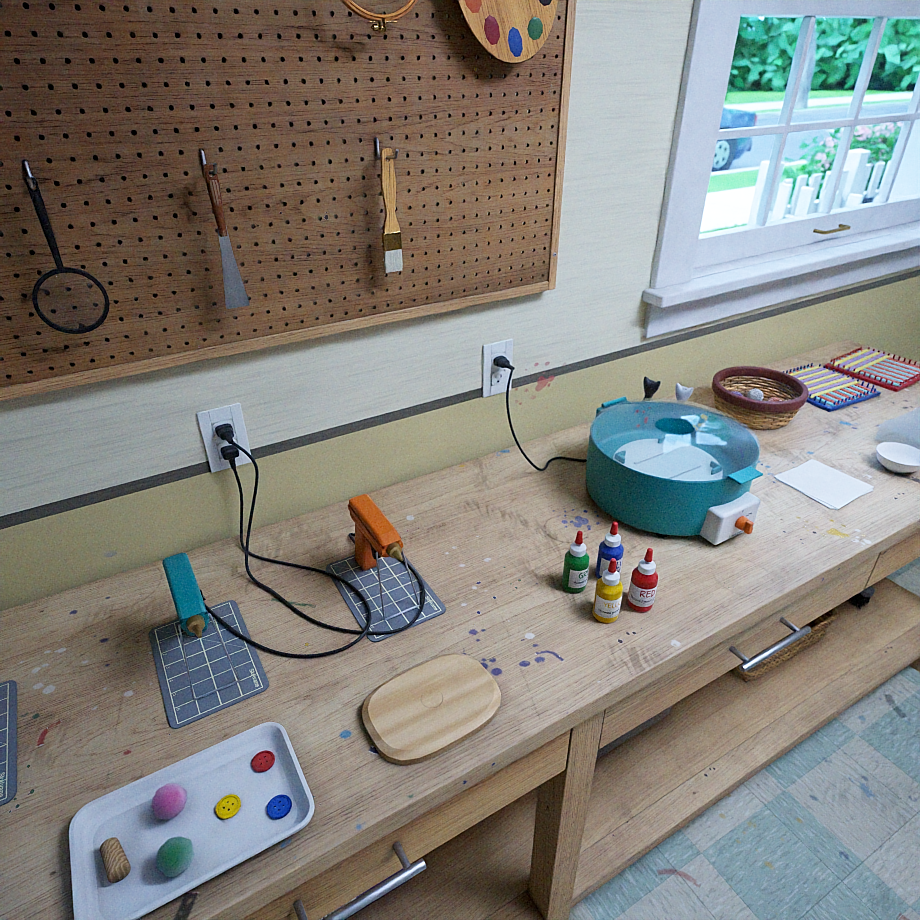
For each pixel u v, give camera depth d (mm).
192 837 709
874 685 1677
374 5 880
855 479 1285
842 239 1777
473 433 1366
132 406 984
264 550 1126
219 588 1046
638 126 1221
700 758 1495
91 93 771
